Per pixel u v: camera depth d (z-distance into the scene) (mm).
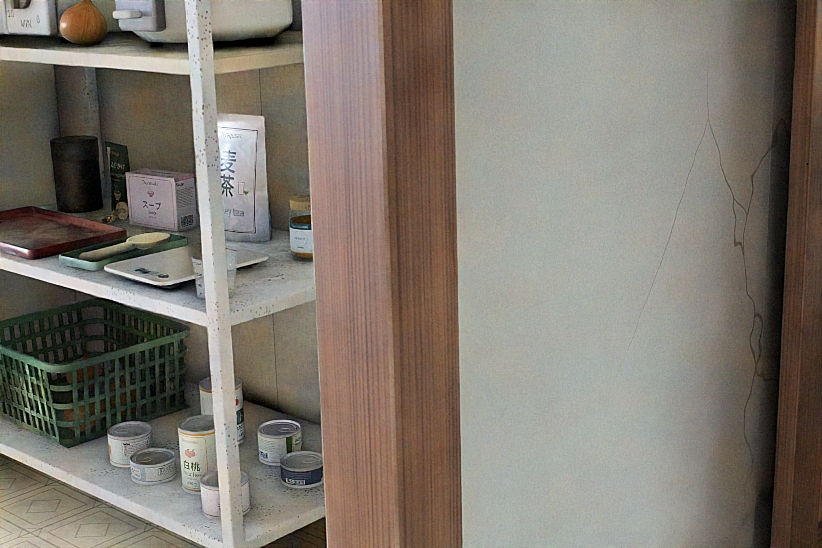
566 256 1423
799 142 1727
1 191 2625
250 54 1813
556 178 1387
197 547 2152
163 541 2177
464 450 1339
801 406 1821
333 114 1196
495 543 1406
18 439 2370
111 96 2652
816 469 1896
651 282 1567
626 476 1593
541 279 1395
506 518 1415
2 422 2456
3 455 2558
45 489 2395
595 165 1438
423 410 1259
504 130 1307
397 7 1146
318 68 1197
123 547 2159
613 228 1485
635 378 1573
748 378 1802
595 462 1534
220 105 2425
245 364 2537
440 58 1199
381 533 1273
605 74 1426
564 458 1483
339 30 1168
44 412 2491
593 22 1394
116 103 2646
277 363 2470
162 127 2558
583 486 1523
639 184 1512
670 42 1516
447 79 1211
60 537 2201
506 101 1302
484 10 1255
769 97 1721
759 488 1884
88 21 1996
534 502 1451
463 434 1334
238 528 1932
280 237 2301
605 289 1492
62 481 2428
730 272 1714
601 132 1437
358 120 1176
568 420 1477
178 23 1863
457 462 1313
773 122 1741
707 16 1570
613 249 1492
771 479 1910
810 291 1785
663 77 1516
